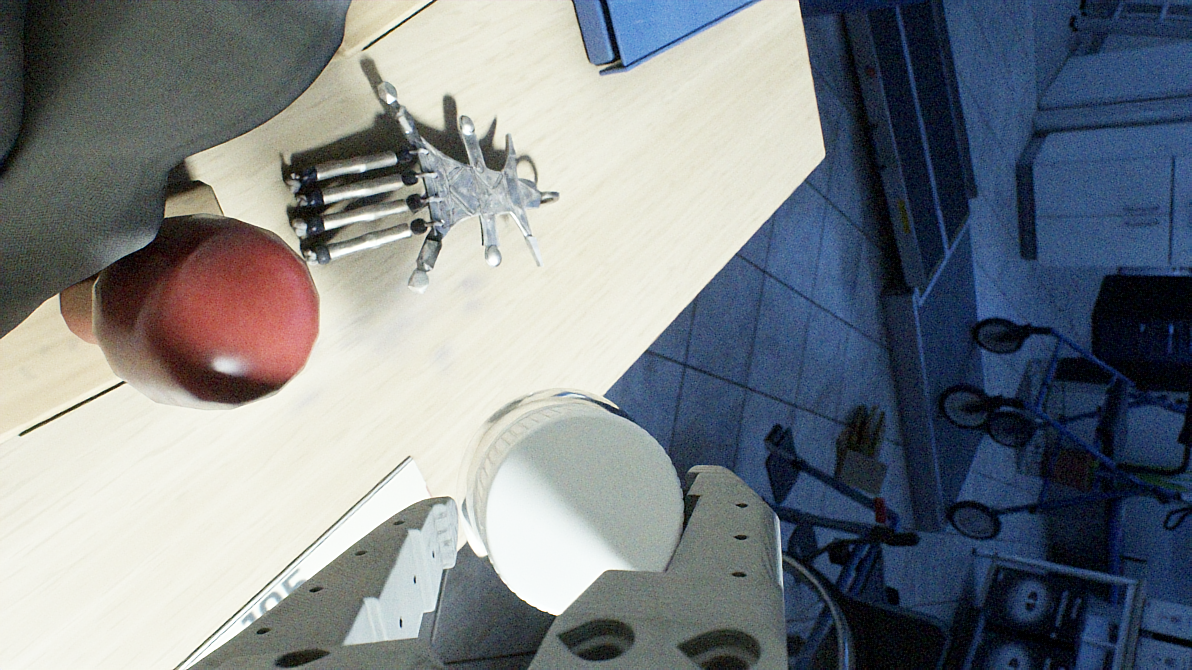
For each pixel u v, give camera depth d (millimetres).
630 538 117
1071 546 6026
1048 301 5336
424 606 128
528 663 1594
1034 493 5416
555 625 69
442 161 220
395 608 112
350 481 218
